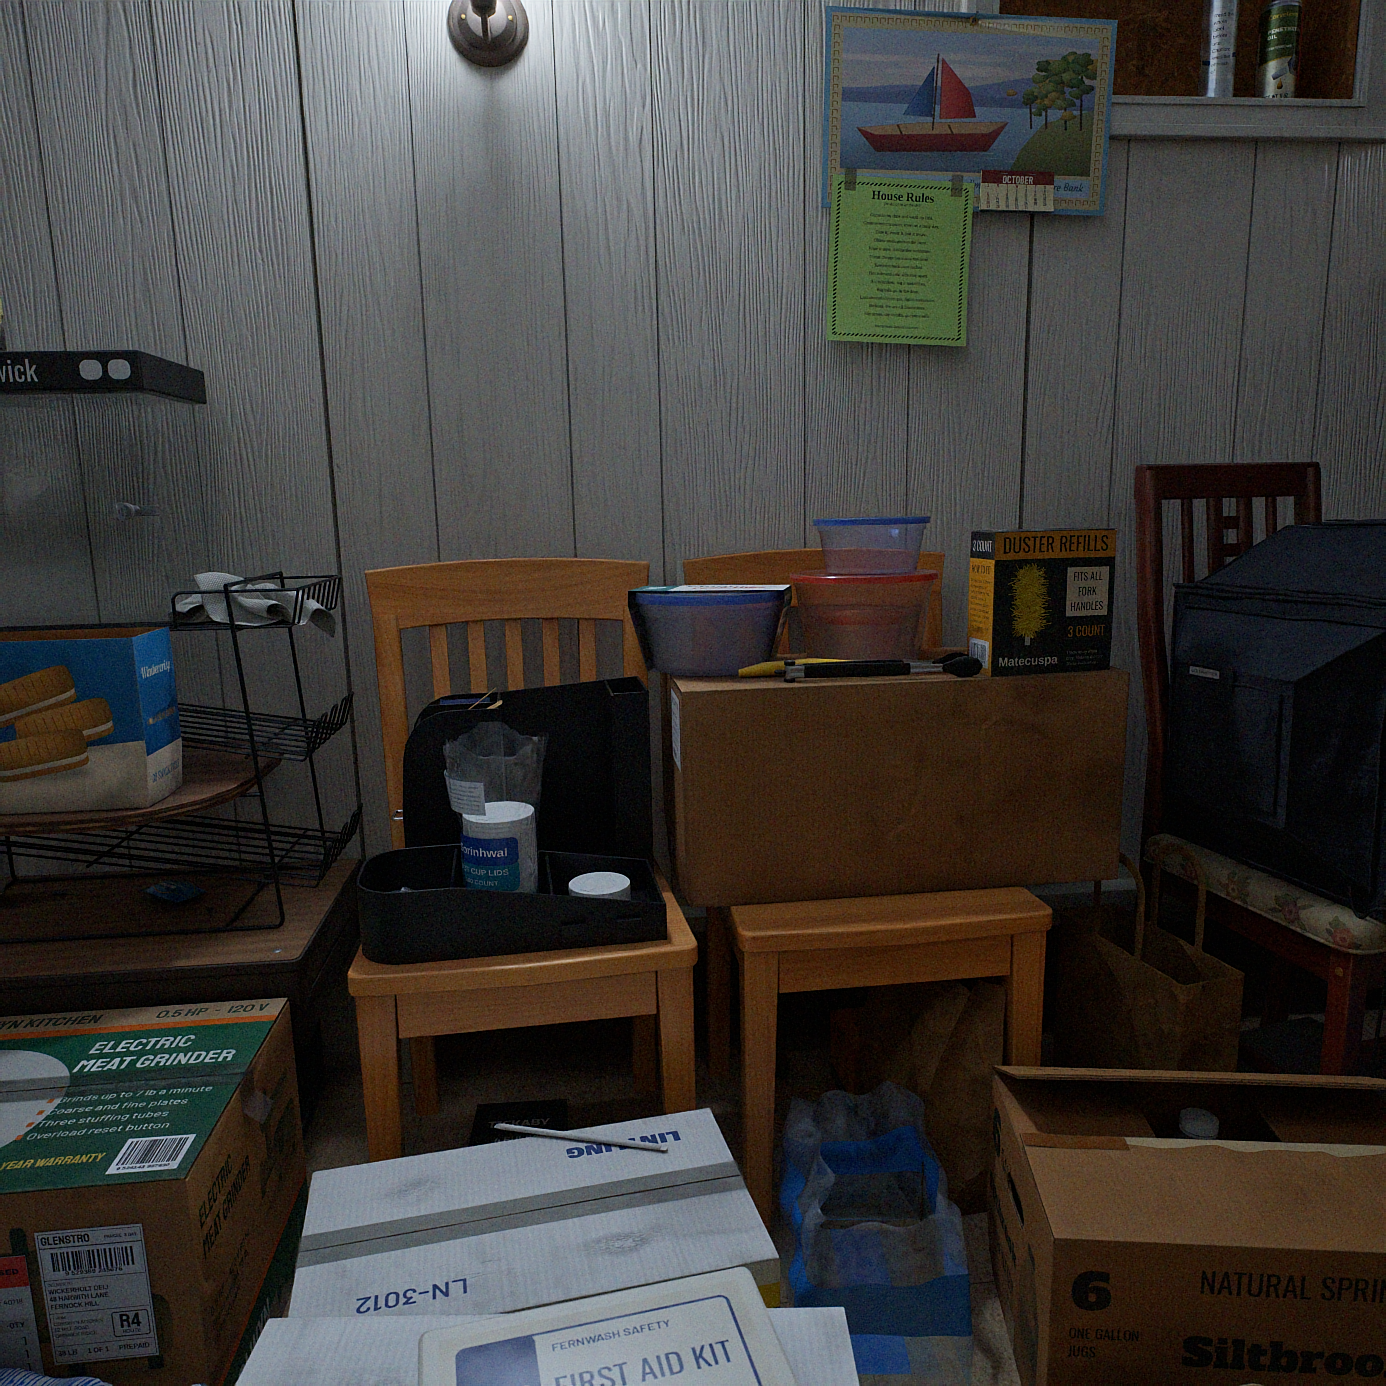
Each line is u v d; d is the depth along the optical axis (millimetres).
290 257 1657
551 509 1772
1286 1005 1888
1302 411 1882
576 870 1489
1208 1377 1072
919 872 1479
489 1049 1870
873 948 1410
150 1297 1059
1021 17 1684
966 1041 1478
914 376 1796
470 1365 753
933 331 1749
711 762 1412
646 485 1782
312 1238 1073
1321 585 1403
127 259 1633
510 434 1742
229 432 1695
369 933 1297
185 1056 1271
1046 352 1813
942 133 1705
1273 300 1839
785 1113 1752
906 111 1693
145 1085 1208
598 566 1691
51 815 1336
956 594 1876
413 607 1652
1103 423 1847
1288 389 1872
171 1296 1063
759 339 1758
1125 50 1926
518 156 1665
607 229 1700
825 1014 1929
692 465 1784
